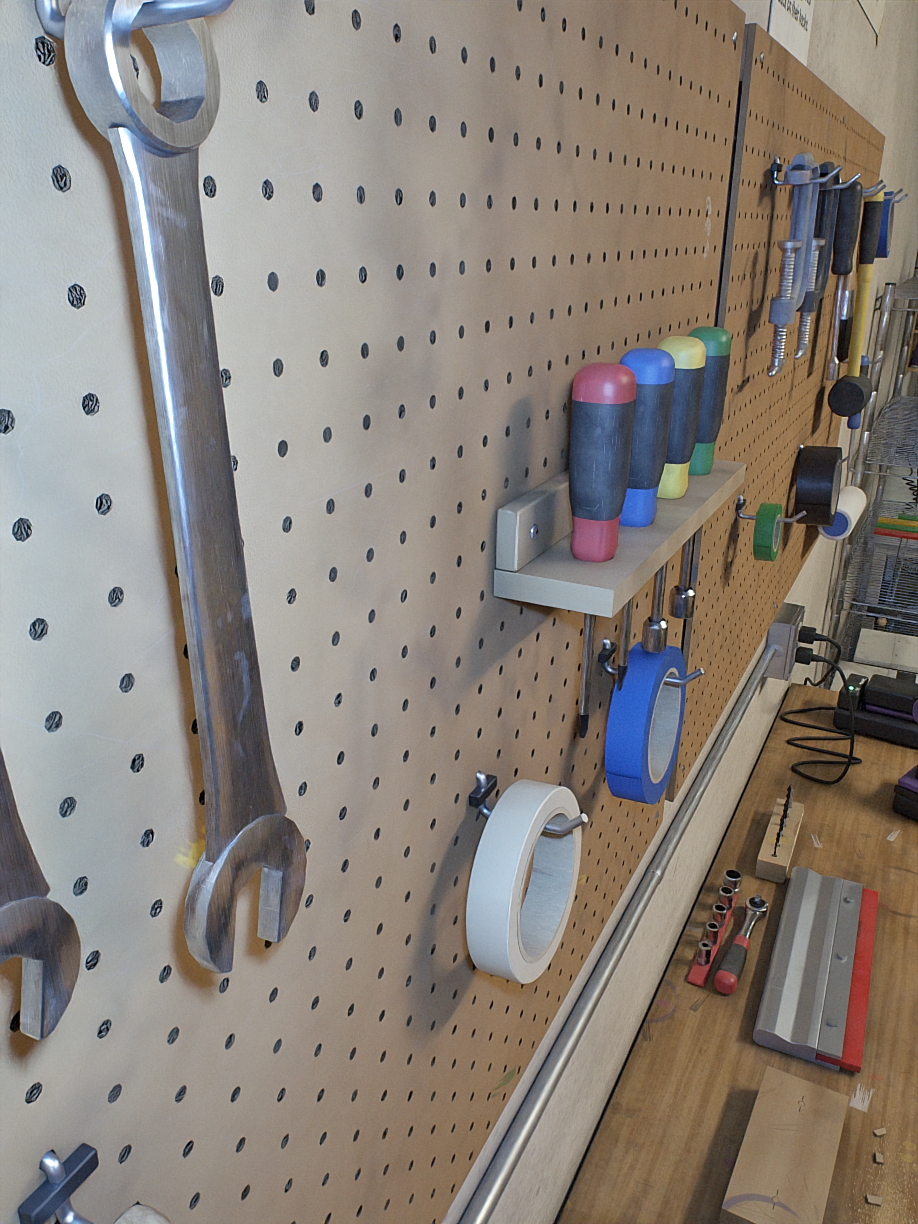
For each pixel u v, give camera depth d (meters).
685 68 0.621
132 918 0.289
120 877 0.281
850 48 1.358
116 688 0.266
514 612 0.522
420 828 0.463
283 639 0.334
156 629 0.276
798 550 1.640
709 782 1.273
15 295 0.217
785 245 0.896
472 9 0.372
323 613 0.353
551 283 0.488
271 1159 0.390
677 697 0.718
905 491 4.290
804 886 1.450
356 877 0.413
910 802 1.654
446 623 0.448
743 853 1.568
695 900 1.472
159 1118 0.319
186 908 0.253
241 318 0.285
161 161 0.205
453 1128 0.585
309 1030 0.400
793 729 1.956
